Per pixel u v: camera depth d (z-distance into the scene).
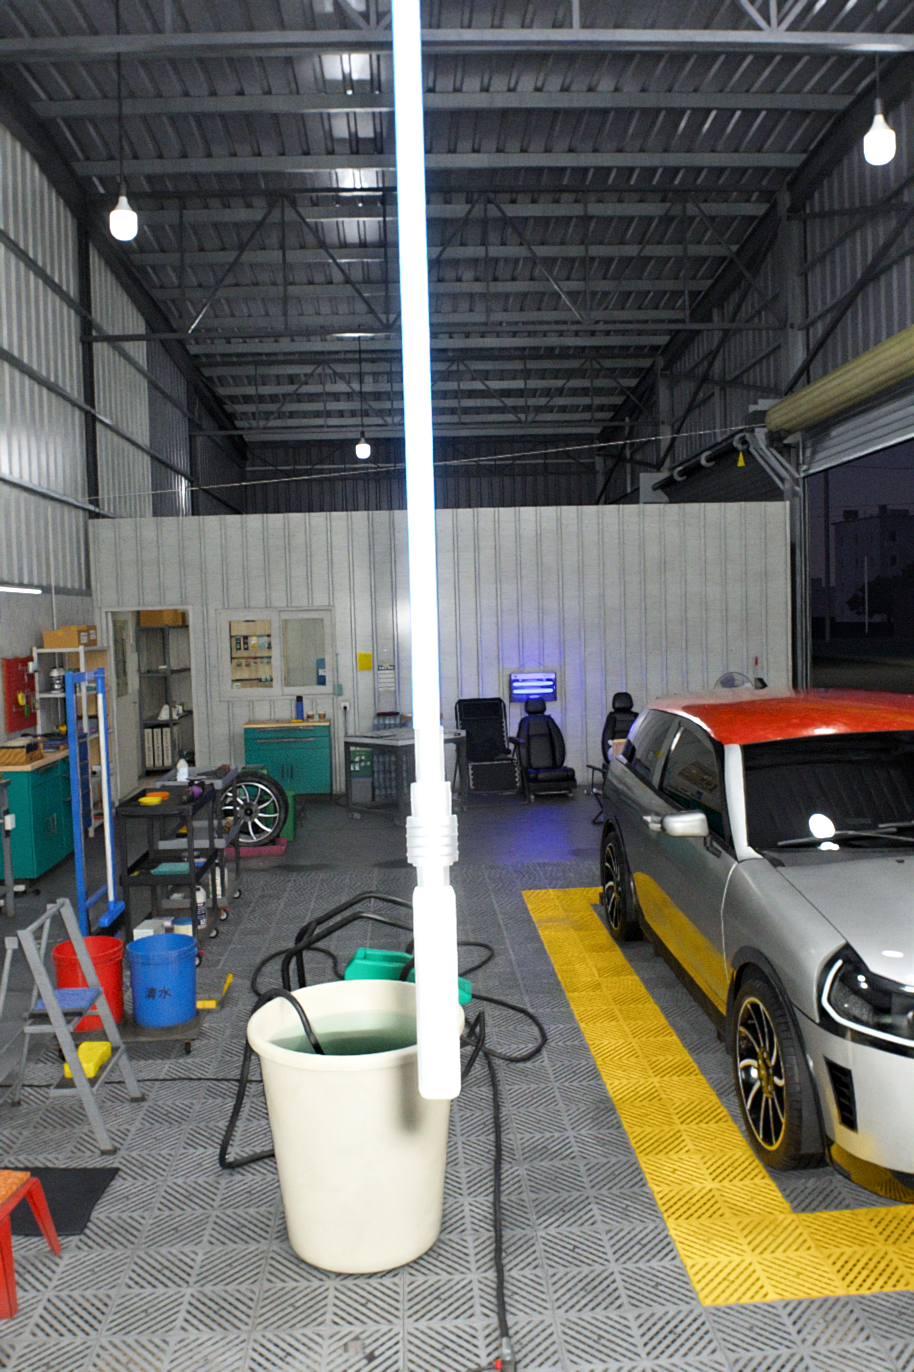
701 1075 4.176
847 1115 2.944
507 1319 2.731
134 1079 4.076
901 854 3.766
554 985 5.278
